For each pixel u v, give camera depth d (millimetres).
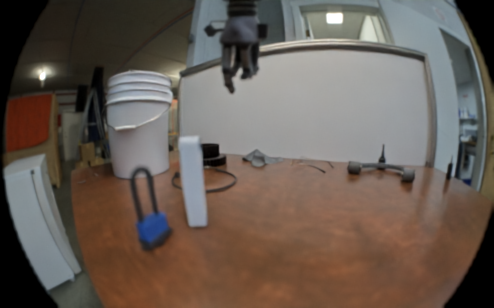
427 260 69
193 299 102
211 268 153
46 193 288
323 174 524
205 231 231
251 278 140
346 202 305
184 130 1144
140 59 3266
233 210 306
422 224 142
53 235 235
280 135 825
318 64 685
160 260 149
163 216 195
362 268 122
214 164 659
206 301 102
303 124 765
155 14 1705
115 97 391
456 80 1063
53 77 1586
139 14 1538
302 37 1051
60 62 1330
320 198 342
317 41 639
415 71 429
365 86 595
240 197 369
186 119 1121
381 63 528
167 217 259
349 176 479
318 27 1783
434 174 333
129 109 415
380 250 139
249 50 256
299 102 759
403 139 529
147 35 2271
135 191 157
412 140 502
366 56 560
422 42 476
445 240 70
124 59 2945
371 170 520
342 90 653
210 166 620
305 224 246
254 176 531
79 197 237
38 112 757
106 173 472
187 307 90
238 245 201
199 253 178
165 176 507
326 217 259
